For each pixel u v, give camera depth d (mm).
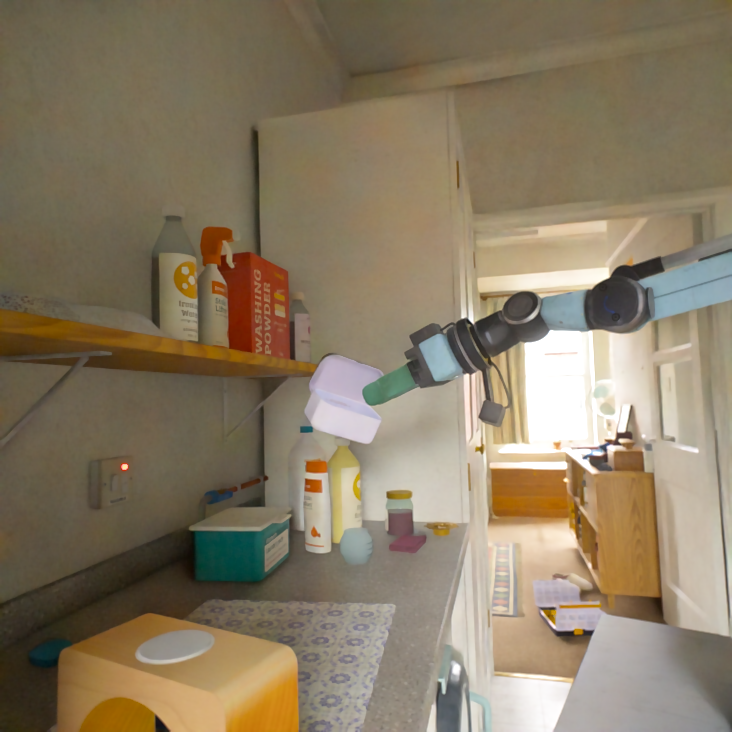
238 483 1512
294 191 1637
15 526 826
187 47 1353
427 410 1513
